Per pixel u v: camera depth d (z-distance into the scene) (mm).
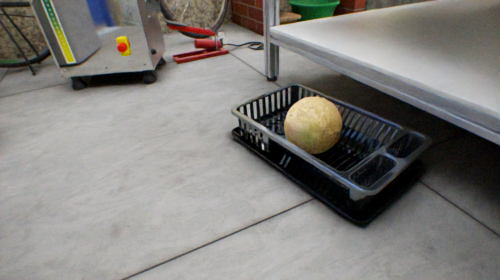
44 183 747
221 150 835
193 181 729
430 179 692
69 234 604
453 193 650
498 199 627
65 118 1049
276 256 541
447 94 569
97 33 1136
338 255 536
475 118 535
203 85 1239
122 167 789
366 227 585
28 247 579
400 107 999
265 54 1190
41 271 532
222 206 654
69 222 631
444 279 484
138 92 1212
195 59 1524
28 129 994
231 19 2251
